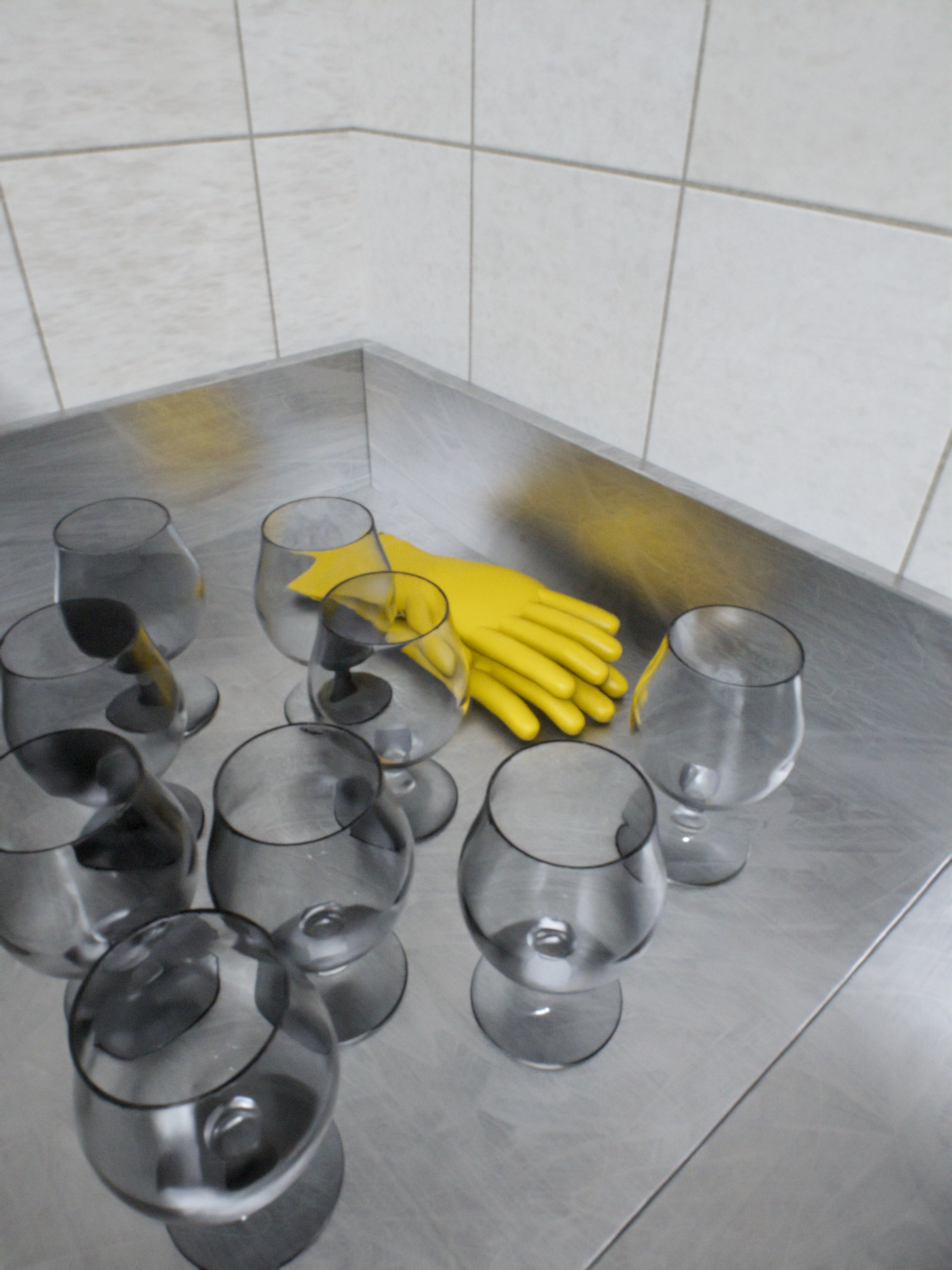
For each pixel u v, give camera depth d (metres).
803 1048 0.406
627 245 0.540
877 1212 0.347
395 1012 0.418
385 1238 0.338
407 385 0.758
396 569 0.696
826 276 0.448
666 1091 0.389
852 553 0.498
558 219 0.575
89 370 0.660
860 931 0.459
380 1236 0.339
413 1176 0.358
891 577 0.477
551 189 0.569
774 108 0.432
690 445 0.565
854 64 0.394
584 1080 0.392
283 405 0.768
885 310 0.431
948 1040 0.409
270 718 0.591
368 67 0.661
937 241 0.398
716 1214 0.347
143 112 0.595
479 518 0.753
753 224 0.468
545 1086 0.390
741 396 0.519
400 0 0.605
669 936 0.456
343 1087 0.388
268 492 0.803
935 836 0.508
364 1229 0.341
